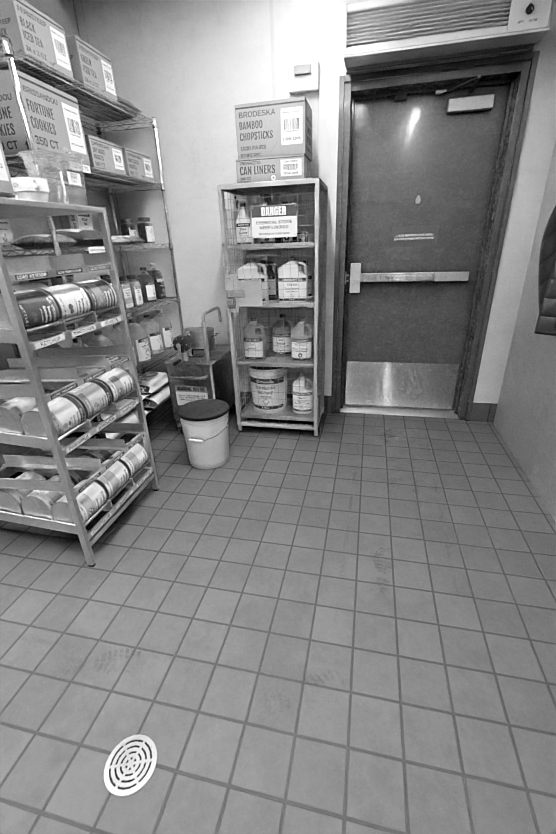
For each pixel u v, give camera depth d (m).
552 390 2.053
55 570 1.762
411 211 2.648
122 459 2.016
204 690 1.267
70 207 1.504
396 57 2.107
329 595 1.586
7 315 1.345
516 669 1.292
